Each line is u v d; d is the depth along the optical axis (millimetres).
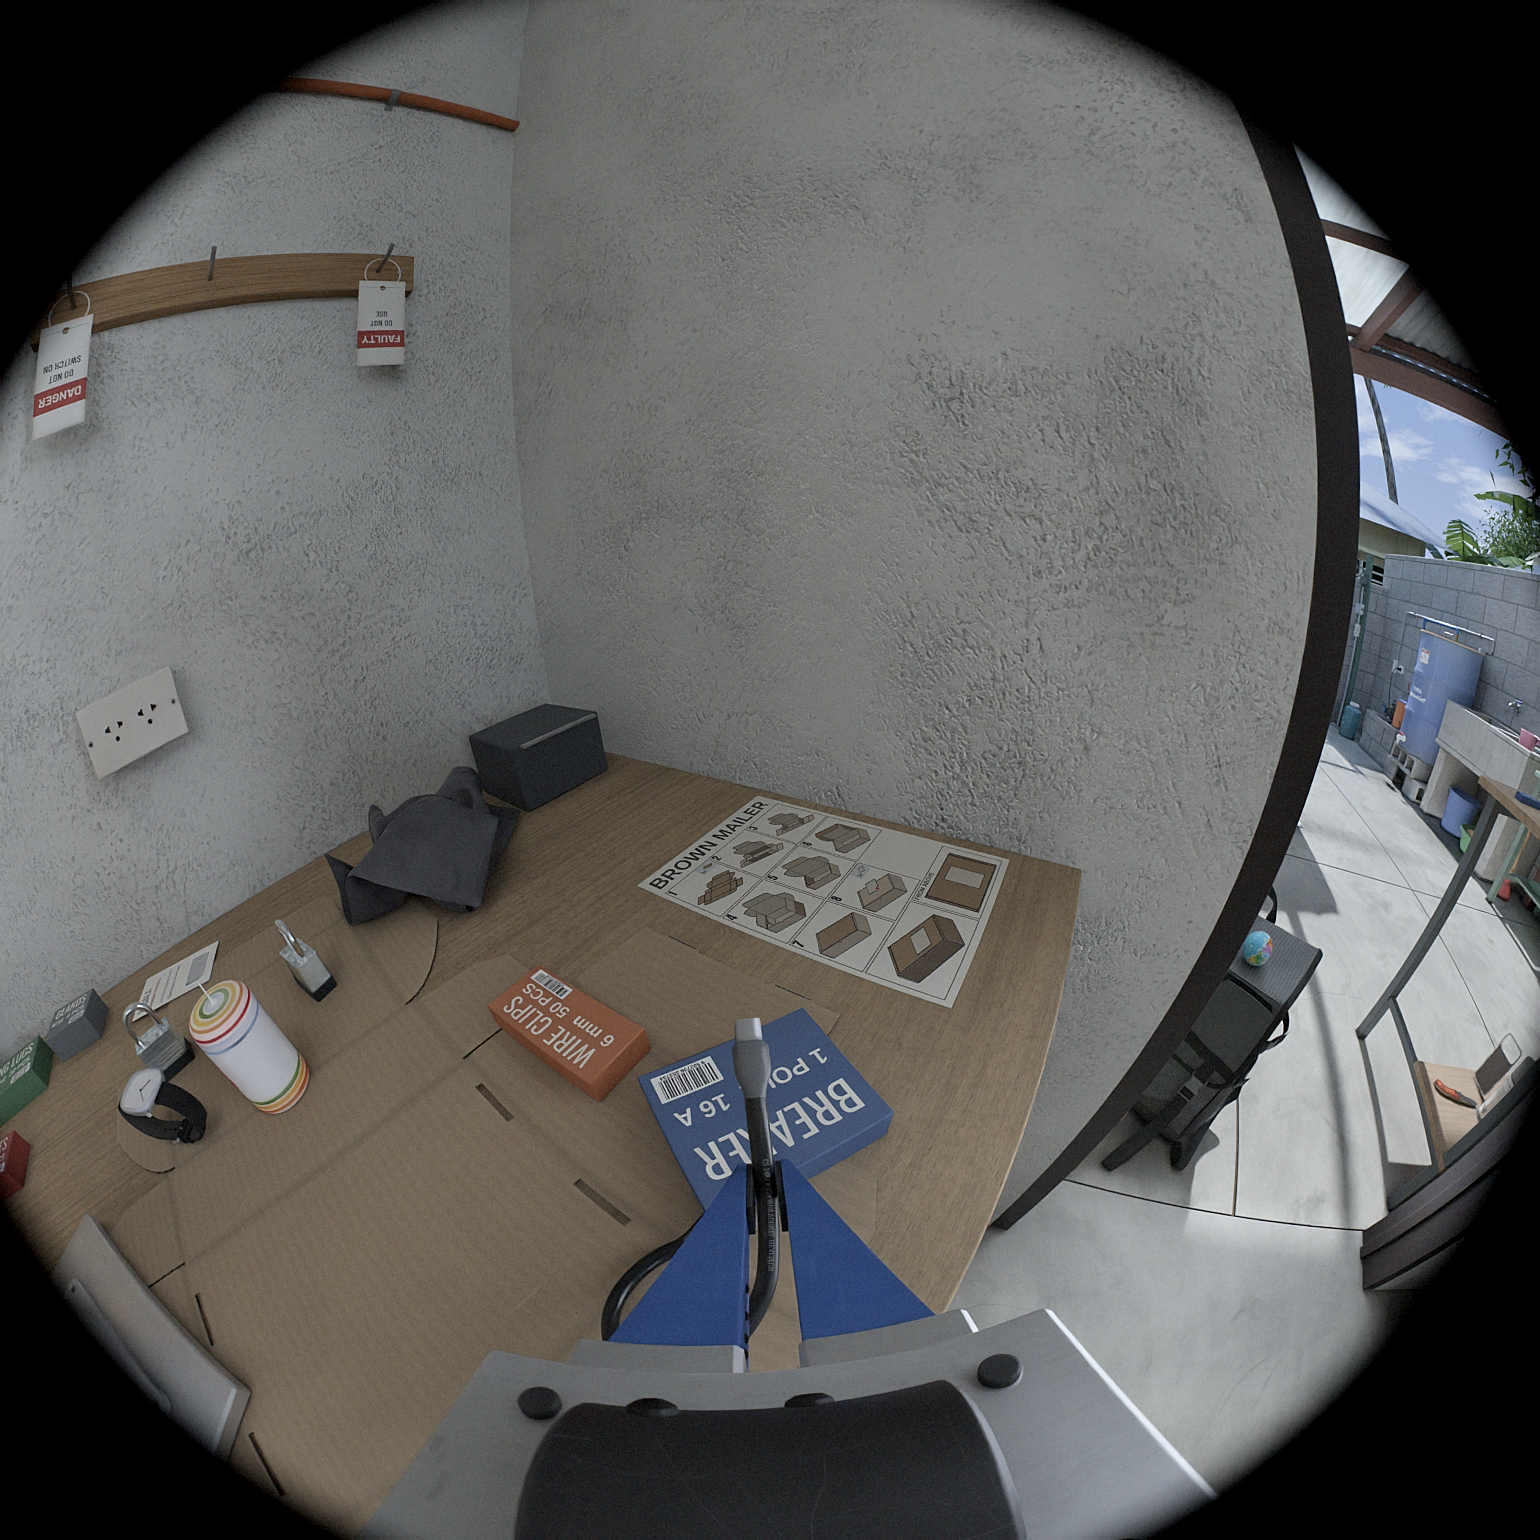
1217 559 228
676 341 381
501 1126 212
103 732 218
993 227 191
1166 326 167
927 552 362
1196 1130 697
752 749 552
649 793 551
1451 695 1064
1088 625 311
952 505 333
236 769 376
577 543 574
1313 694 210
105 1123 118
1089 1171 721
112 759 230
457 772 468
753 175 242
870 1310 63
